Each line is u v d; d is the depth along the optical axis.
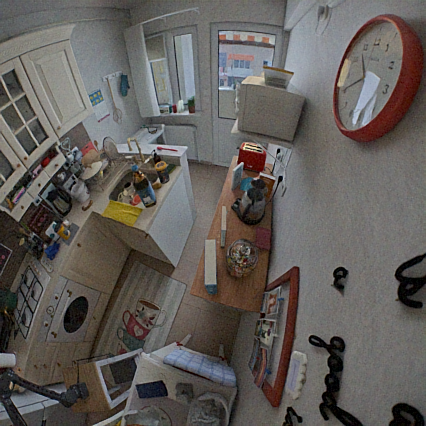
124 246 1.549
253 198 0.766
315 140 0.453
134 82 1.469
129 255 1.728
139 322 1.292
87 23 0.479
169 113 1.919
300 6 0.324
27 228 0.656
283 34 0.886
